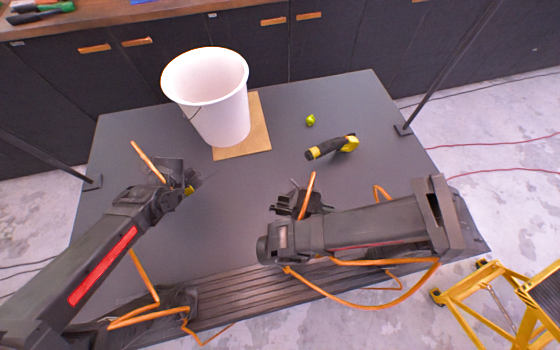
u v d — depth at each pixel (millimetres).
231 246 689
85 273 268
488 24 1519
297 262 382
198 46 1158
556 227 1429
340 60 1465
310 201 438
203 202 761
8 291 1286
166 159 453
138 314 364
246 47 1228
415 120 1879
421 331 1173
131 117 955
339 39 1330
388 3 1217
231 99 667
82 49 1006
